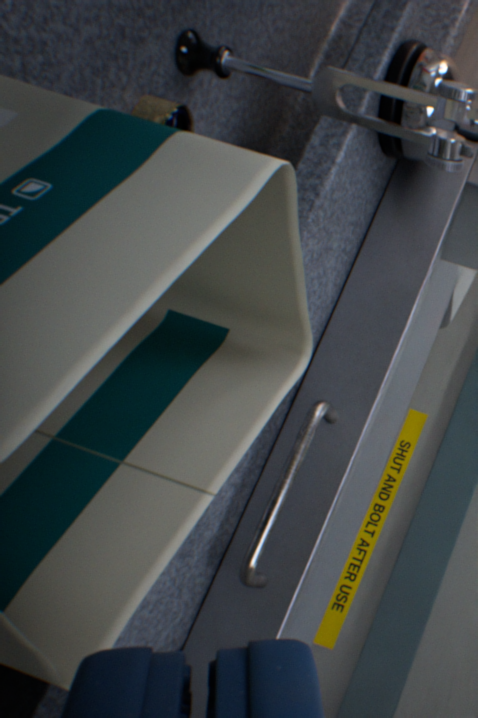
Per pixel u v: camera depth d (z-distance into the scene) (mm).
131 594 206
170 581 429
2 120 202
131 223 181
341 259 523
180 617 458
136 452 235
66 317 160
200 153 201
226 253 243
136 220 182
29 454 230
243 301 259
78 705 69
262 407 251
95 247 174
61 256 171
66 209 182
